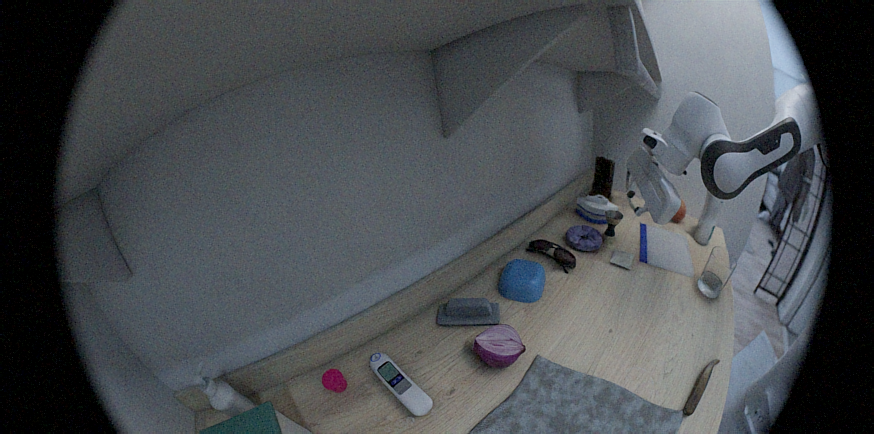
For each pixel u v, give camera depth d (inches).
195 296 7.23
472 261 19.25
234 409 6.04
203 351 7.52
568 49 11.73
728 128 10.86
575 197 30.02
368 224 13.36
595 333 12.34
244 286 9.36
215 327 8.22
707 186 7.75
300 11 3.60
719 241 13.73
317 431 8.41
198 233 7.12
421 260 16.73
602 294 15.08
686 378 5.97
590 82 21.98
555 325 13.98
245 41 3.57
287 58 6.46
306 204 10.77
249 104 7.39
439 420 9.54
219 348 8.41
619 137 26.96
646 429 4.93
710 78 10.55
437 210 16.22
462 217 17.92
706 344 6.74
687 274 12.84
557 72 20.47
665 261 15.24
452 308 15.42
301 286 11.67
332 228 12.04
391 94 11.68
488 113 16.33
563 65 19.06
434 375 12.35
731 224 13.43
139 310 3.91
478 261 19.77
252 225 9.13
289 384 11.28
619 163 28.56
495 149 17.90
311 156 10.22
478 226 19.41
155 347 4.49
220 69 4.12
